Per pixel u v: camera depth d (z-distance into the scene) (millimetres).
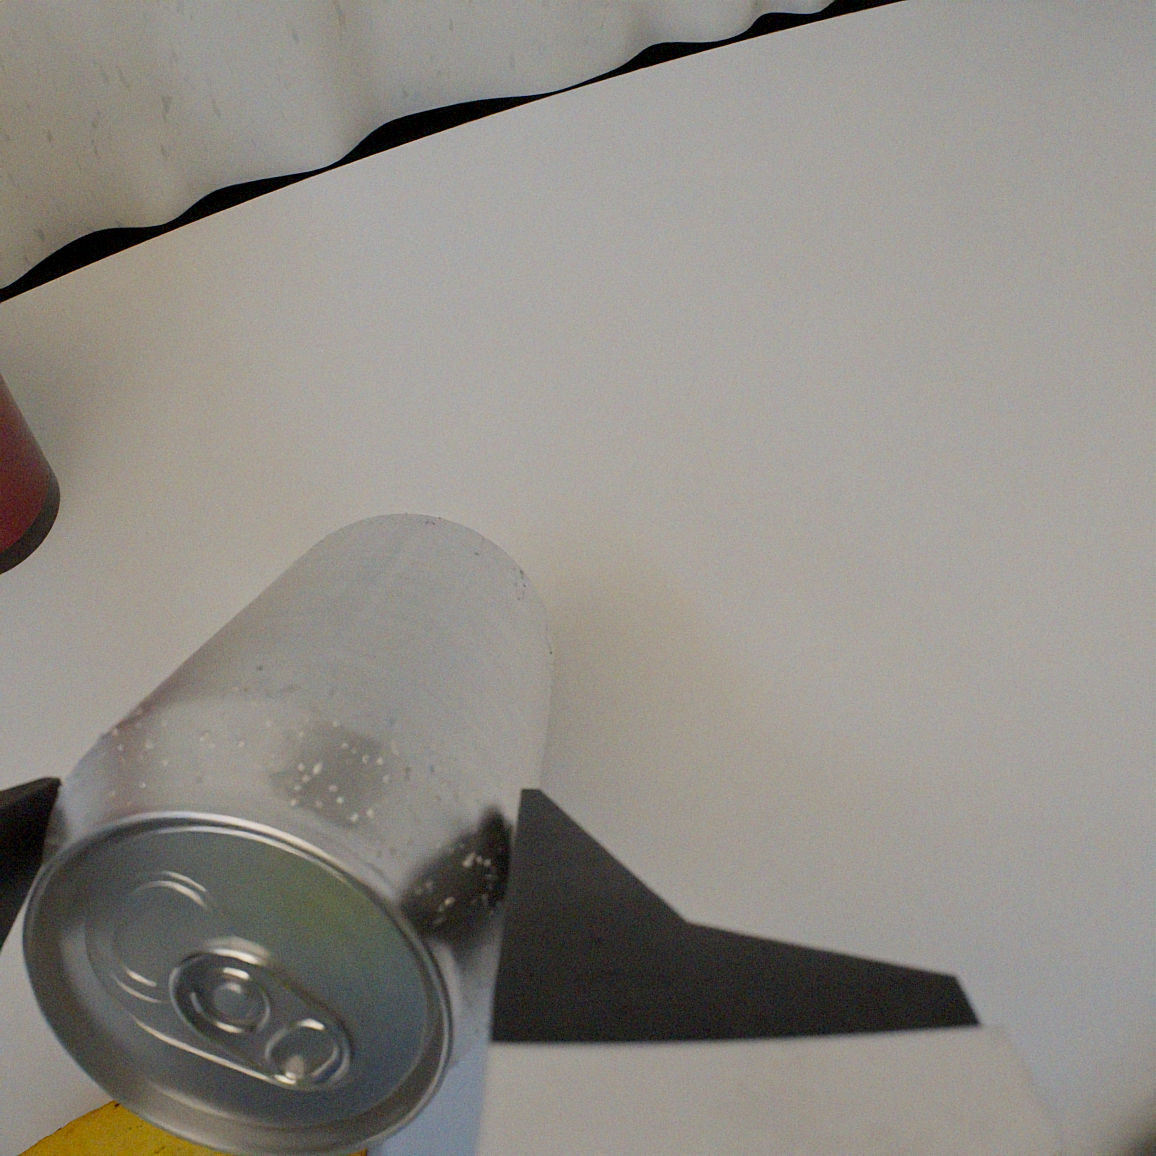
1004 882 290
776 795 303
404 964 101
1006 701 322
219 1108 110
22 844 112
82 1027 108
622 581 341
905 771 308
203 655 128
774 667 326
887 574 346
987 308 420
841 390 390
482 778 120
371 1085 107
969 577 347
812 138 480
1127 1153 248
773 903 286
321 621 133
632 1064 59
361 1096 108
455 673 136
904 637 333
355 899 99
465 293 411
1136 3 598
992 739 315
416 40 443
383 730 110
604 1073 58
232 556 341
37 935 102
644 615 335
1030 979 274
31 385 380
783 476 367
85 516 348
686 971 72
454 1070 259
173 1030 106
